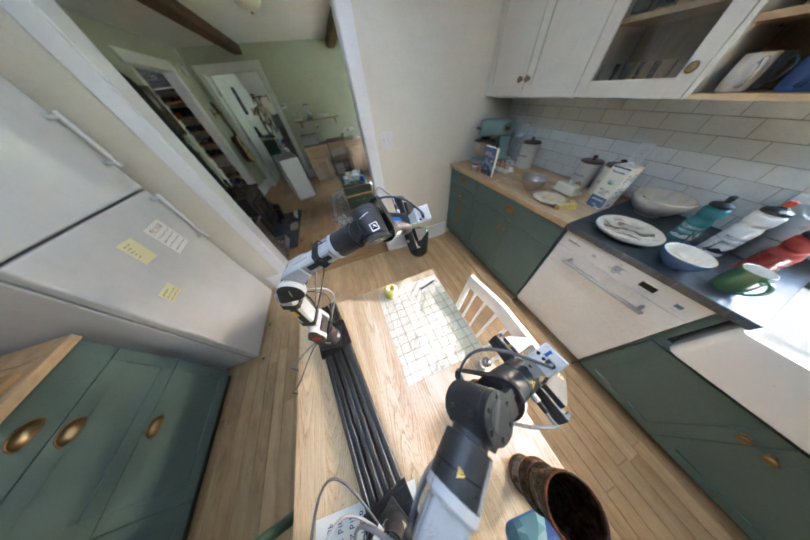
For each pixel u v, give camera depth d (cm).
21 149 61.3
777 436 53.7
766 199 68.1
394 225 35.6
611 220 88.0
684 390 71.5
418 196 185.5
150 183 102.2
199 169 110.5
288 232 272.5
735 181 72.8
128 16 166.4
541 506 31.3
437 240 229.7
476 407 19.6
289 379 129.1
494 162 132.6
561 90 95.9
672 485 81.9
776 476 56.4
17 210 56.8
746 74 53.9
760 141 65.5
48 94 71.6
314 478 46.5
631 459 89.0
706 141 75.9
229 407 118.9
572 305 106.4
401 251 220.0
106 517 61.1
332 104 372.9
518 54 109.6
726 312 54.6
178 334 93.9
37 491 51.9
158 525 71.4
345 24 89.5
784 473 54.8
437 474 16.8
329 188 385.9
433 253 213.1
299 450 50.6
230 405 119.7
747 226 59.9
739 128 68.4
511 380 23.4
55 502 54.1
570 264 94.6
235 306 132.8
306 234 264.1
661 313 70.6
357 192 276.3
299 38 291.5
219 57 278.2
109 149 87.8
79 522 56.3
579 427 99.3
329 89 355.1
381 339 72.3
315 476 46.7
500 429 18.8
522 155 144.0
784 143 61.9
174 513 76.8
